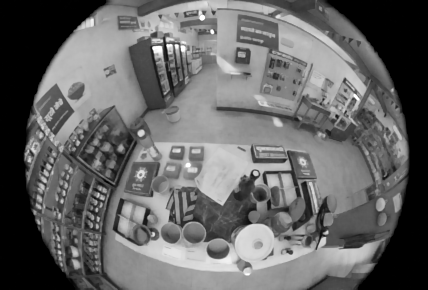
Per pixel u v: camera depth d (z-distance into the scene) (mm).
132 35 816
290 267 695
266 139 1909
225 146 702
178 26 2198
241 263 305
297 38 724
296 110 2128
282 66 1337
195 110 2435
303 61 1082
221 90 2008
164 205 483
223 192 530
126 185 502
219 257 317
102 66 677
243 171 600
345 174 1411
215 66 6542
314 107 1576
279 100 2017
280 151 613
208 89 3261
